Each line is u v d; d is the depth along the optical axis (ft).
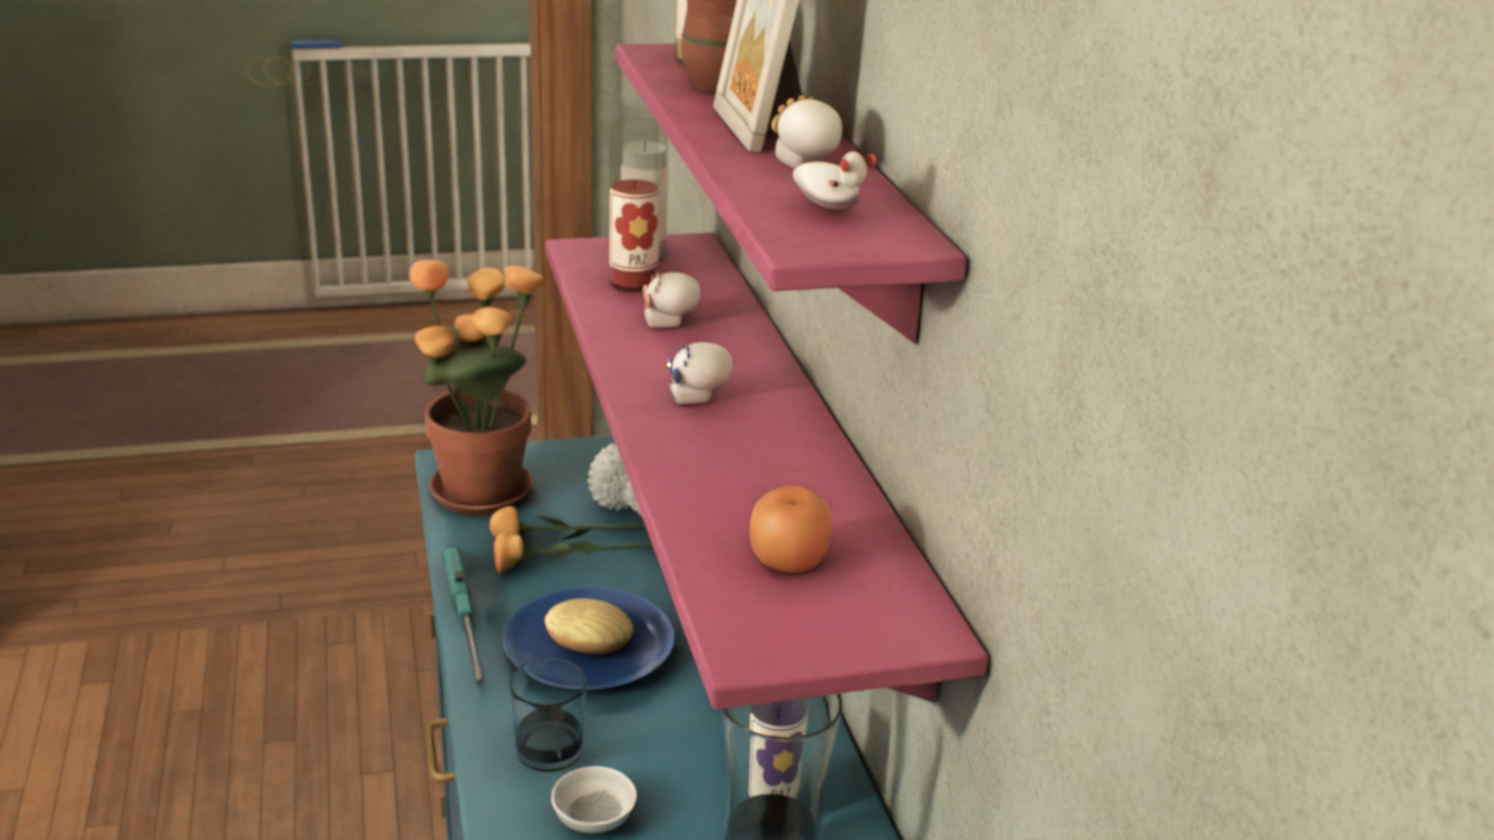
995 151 3.873
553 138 9.066
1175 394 3.099
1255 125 2.754
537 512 6.691
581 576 6.259
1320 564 2.663
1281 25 2.656
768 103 4.720
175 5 13.227
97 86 13.376
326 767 8.925
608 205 9.406
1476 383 2.255
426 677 9.720
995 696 4.144
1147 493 3.242
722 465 5.004
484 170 14.587
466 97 14.222
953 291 4.219
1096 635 3.526
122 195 13.860
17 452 11.997
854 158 4.144
